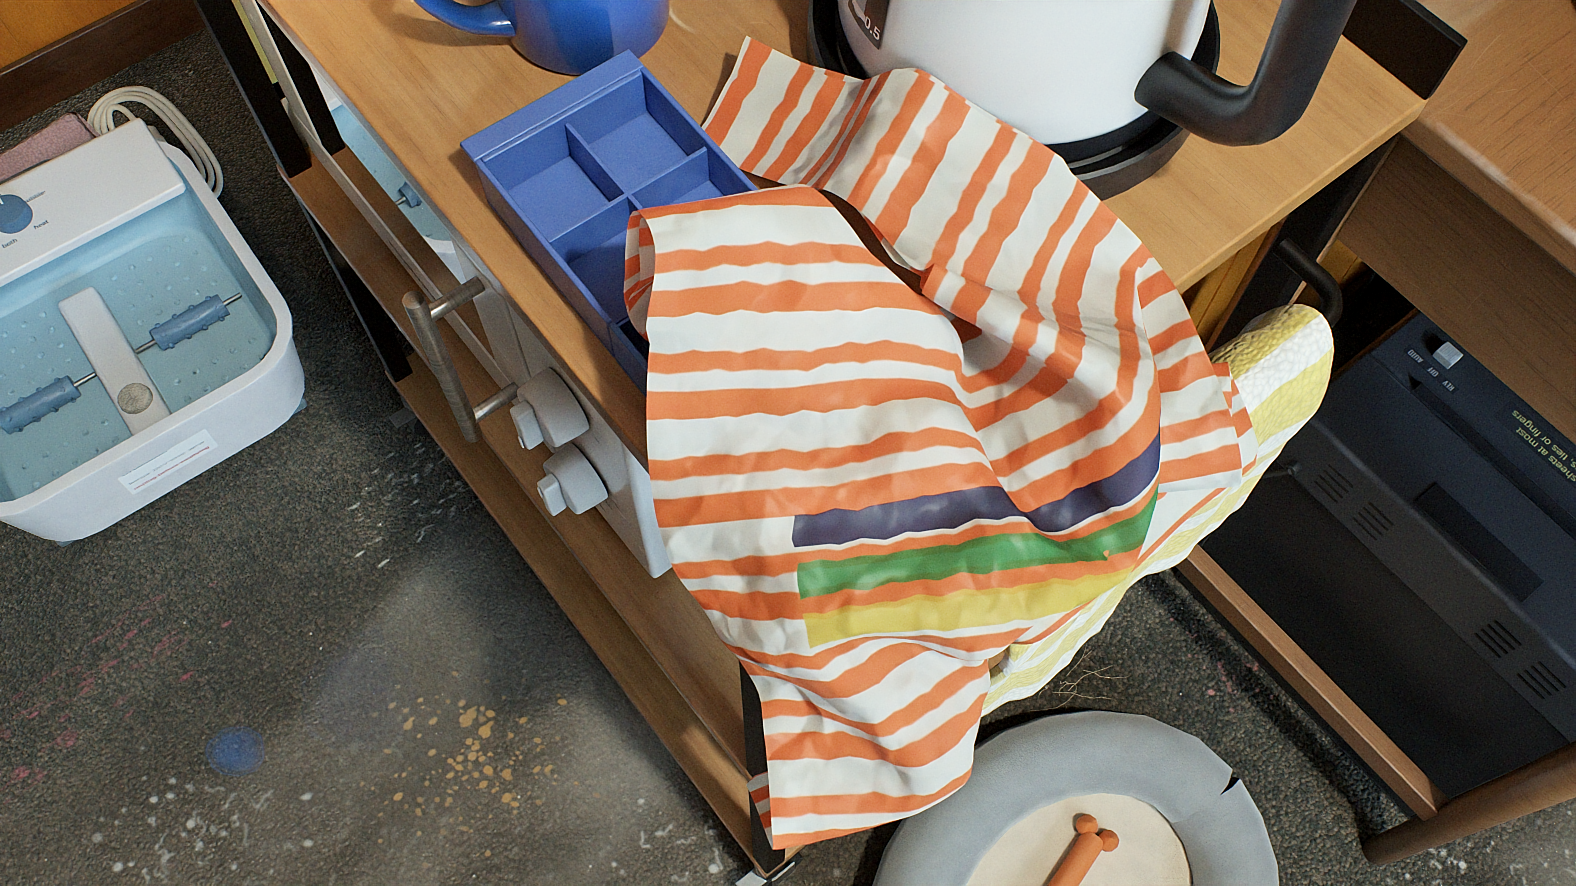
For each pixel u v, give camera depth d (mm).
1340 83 602
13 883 1203
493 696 1286
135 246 1465
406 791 1245
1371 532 1034
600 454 749
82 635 1306
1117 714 1208
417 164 574
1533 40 694
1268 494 1127
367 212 948
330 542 1353
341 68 597
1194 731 1281
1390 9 584
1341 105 596
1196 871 1176
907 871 1134
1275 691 1300
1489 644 995
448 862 1217
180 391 1388
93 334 1384
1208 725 1284
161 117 1580
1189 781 1171
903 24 519
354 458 1394
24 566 1336
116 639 1305
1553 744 1008
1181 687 1300
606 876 1214
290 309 1473
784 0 618
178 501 1370
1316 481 1053
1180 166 580
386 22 609
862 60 557
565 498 802
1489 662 1008
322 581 1334
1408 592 1047
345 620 1317
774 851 1028
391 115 585
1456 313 763
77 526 1293
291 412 1381
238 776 1248
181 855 1216
